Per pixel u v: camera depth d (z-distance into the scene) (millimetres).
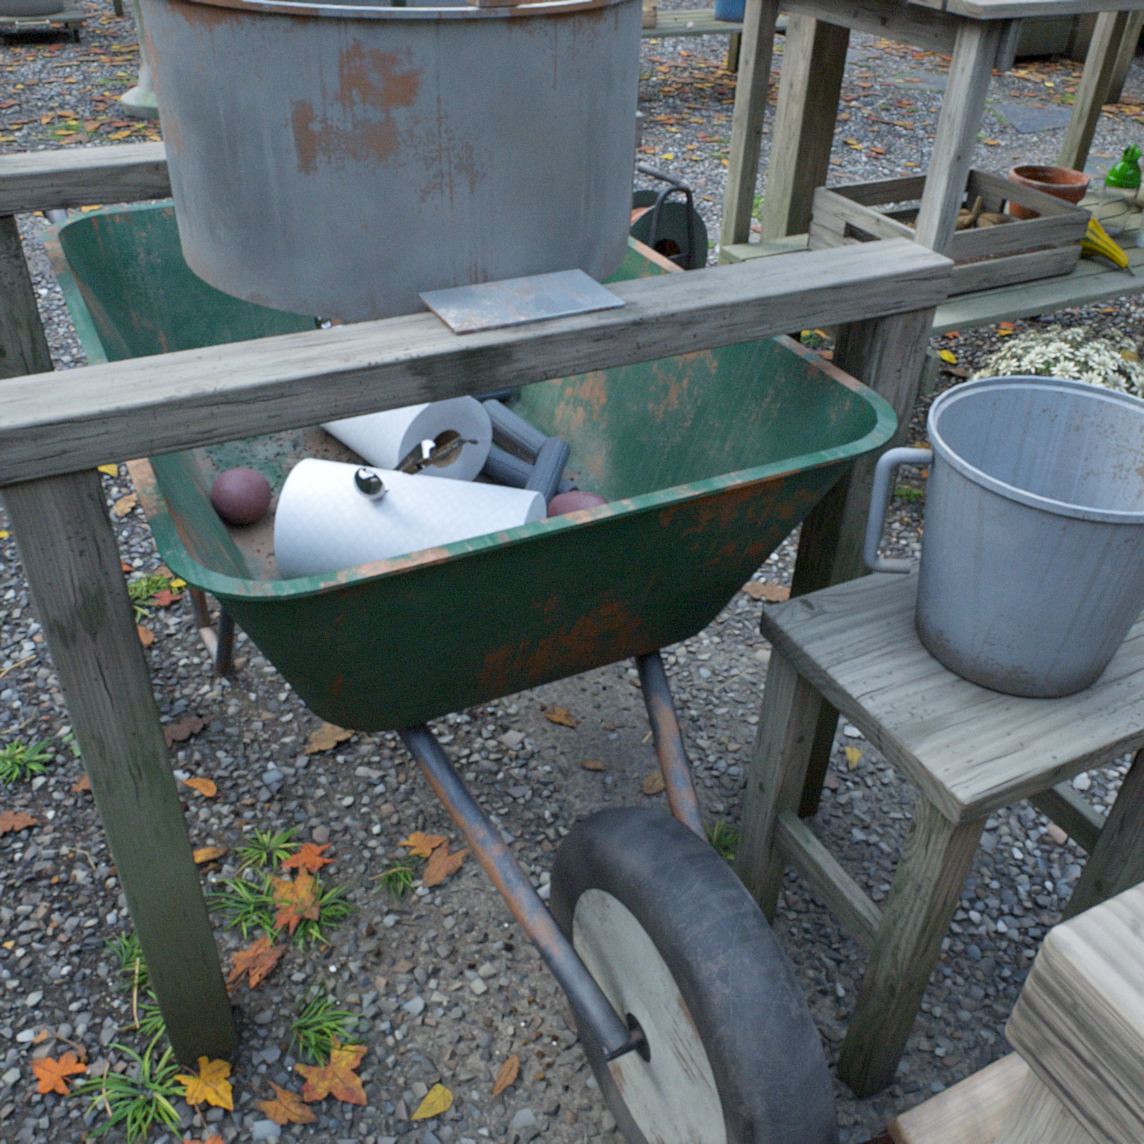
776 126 2251
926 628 944
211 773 1402
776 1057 768
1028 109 4484
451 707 956
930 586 919
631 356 865
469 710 1507
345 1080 1071
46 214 1559
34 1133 1028
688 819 1011
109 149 1157
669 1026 863
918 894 910
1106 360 1634
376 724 930
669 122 4098
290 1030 1121
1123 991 194
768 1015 774
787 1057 769
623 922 898
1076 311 2742
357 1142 1030
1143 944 202
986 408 947
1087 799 1421
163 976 1000
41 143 3627
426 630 835
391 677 869
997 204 2190
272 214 852
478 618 854
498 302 850
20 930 1202
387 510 1018
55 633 770
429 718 955
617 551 865
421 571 768
